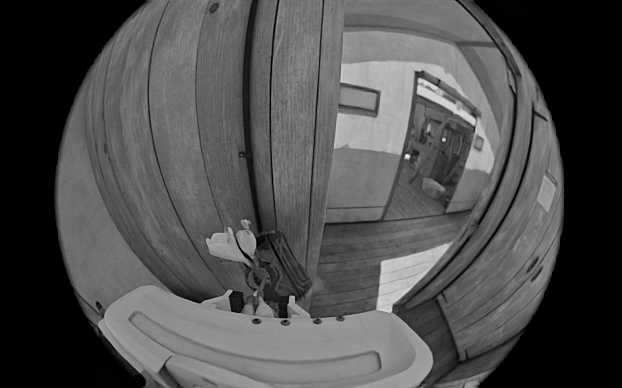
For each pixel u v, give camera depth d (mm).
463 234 566
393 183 1813
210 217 239
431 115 3603
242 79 138
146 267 368
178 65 103
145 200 201
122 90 77
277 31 108
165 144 160
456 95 1058
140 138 141
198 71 119
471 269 707
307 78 147
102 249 148
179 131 156
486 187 418
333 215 1996
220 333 54
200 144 173
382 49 954
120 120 106
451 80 1044
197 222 242
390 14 518
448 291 889
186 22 63
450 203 2201
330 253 1676
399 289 1247
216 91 140
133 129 128
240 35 103
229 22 87
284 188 223
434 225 2084
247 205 233
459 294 747
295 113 169
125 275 229
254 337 58
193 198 215
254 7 76
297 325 74
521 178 326
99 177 136
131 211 209
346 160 1601
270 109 170
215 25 84
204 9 58
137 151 150
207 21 76
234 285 379
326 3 85
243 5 74
